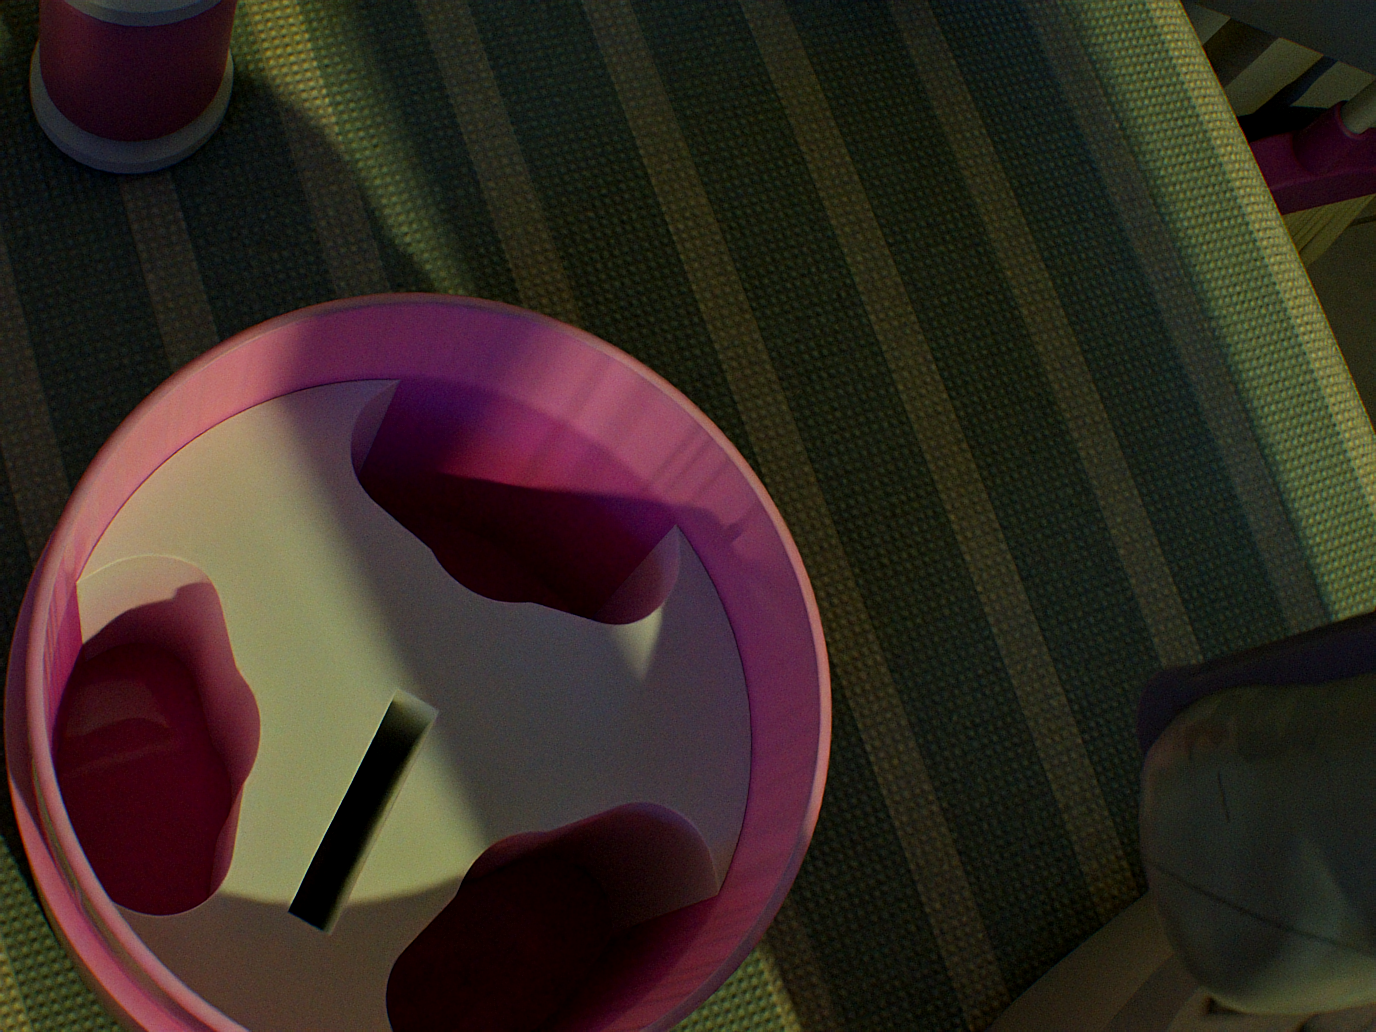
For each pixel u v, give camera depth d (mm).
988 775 262
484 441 217
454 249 262
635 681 200
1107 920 261
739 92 282
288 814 186
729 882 194
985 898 256
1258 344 296
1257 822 63
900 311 279
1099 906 261
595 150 272
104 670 226
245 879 183
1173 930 70
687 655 202
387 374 201
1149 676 273
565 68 275
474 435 216
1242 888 65
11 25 253
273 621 191
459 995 227
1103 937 247
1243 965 65
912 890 254
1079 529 277
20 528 234
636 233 270
